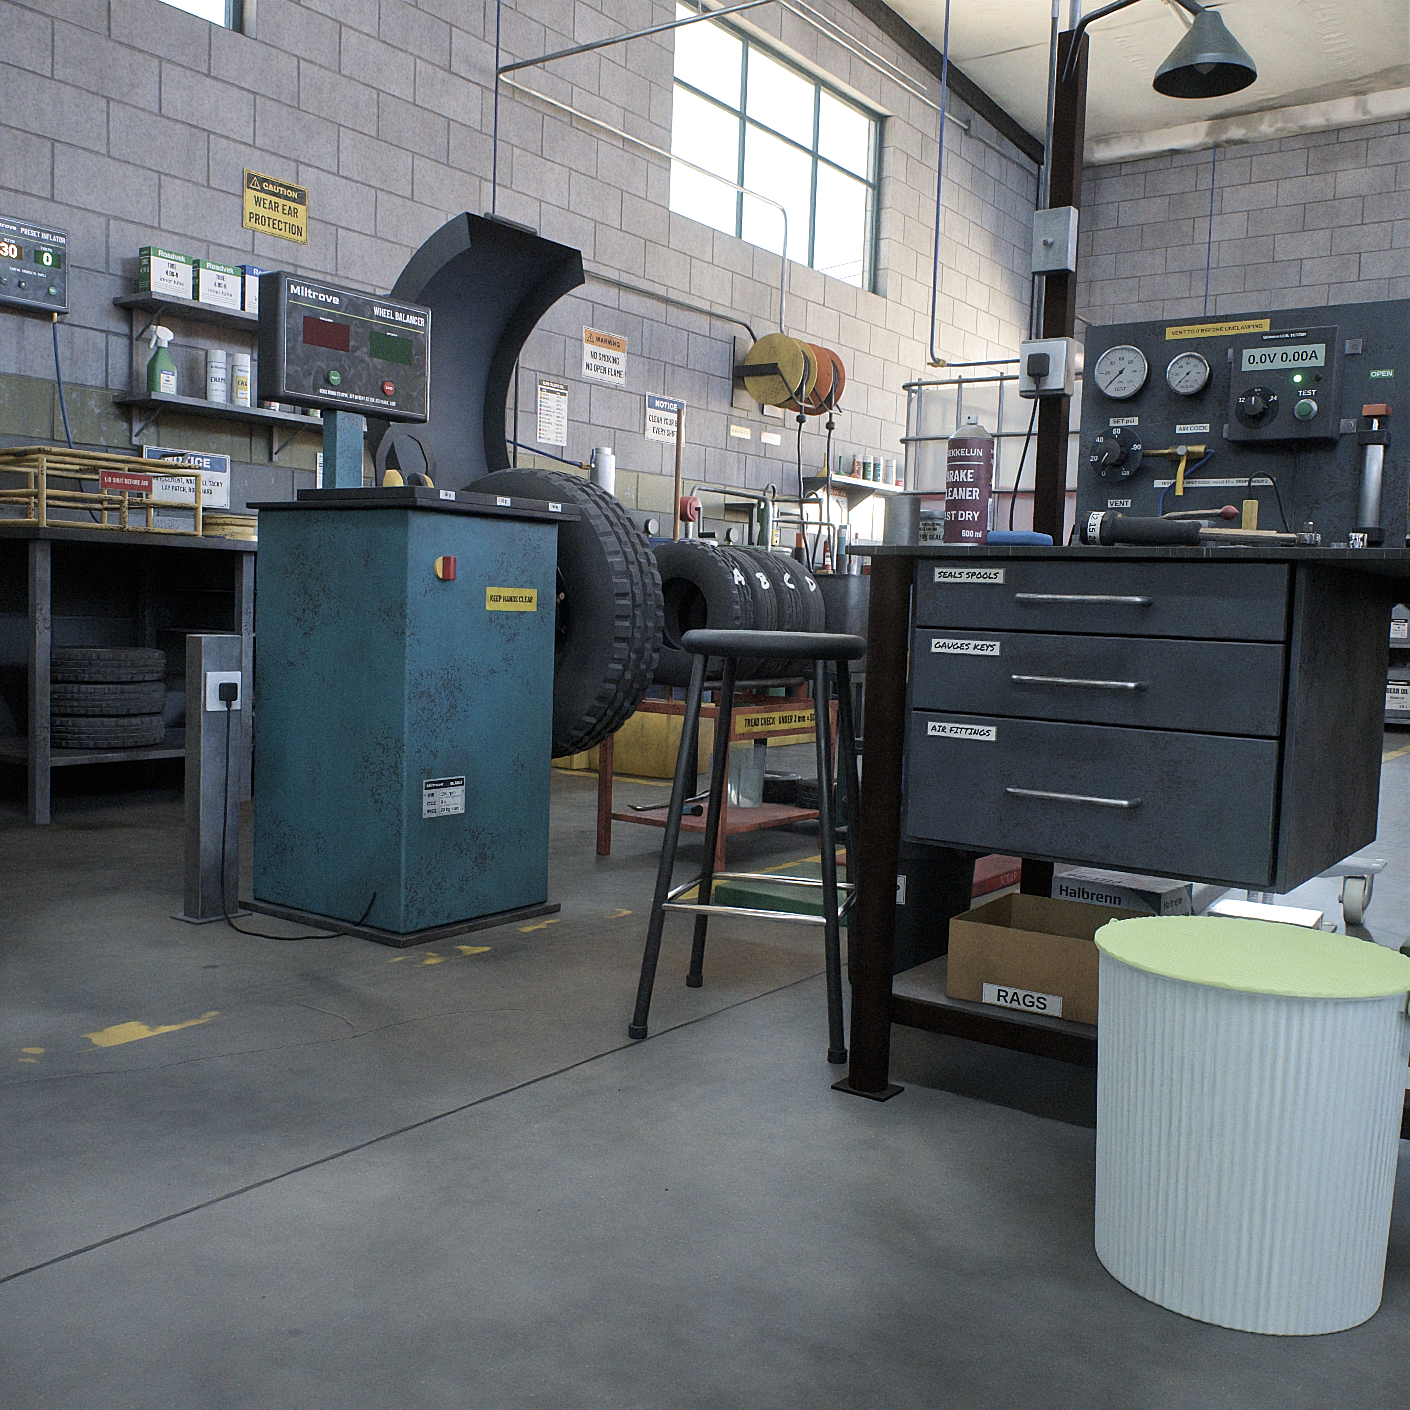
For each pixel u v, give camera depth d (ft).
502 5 20.850
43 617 13.554
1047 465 8.378
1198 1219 4.752
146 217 16.444
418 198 19.784
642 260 23.886
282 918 10.119
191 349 17.055
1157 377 7.920
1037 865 8.472
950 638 6.569
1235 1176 4.681
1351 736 6.671
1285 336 7.322
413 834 9.503
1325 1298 4.704
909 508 6.793
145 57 16.300
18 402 15.370
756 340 26.153
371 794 9.609
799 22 27.262
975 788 6.527
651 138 23.862
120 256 16.216
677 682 12.717
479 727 9.944
